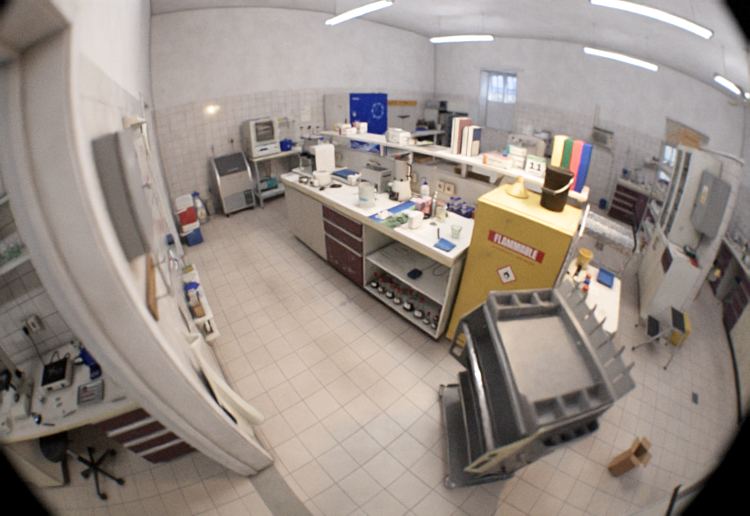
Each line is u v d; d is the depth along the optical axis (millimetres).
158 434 814
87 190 330
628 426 875
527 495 780
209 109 3777
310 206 2815
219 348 1893
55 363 591
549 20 3096
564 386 645
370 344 2029
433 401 1538
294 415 1445
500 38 5127
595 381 608
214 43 3308
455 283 1739
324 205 2565
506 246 1380
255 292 2570
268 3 3394
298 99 4828
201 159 4019
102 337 395
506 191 1539
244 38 3607
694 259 1159
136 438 717
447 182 2202
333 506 892
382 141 2521
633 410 967
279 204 4654
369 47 5352
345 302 2479
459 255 1606
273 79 4327
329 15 4394
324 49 4703
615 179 4201
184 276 1813
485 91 6465
